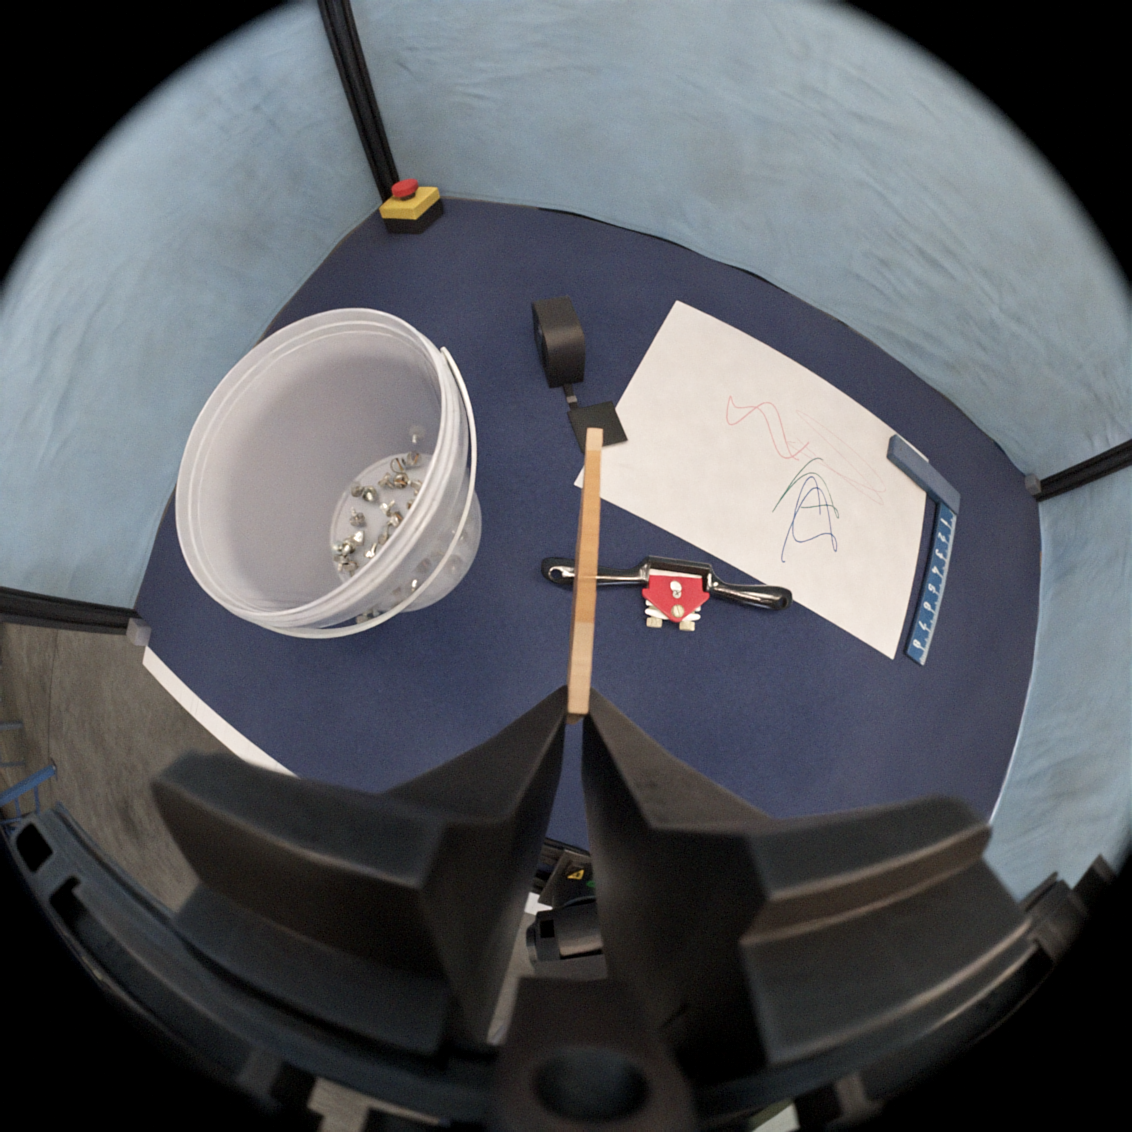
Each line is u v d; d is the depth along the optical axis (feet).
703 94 0.732
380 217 1.565
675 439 1.343
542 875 1.071
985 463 1.408
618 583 1.198
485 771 0.173
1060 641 1.055
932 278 0.963
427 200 1.393
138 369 0.856
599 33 0.557
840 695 1.208
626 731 0.233
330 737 1.152
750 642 1.235
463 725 1.176
